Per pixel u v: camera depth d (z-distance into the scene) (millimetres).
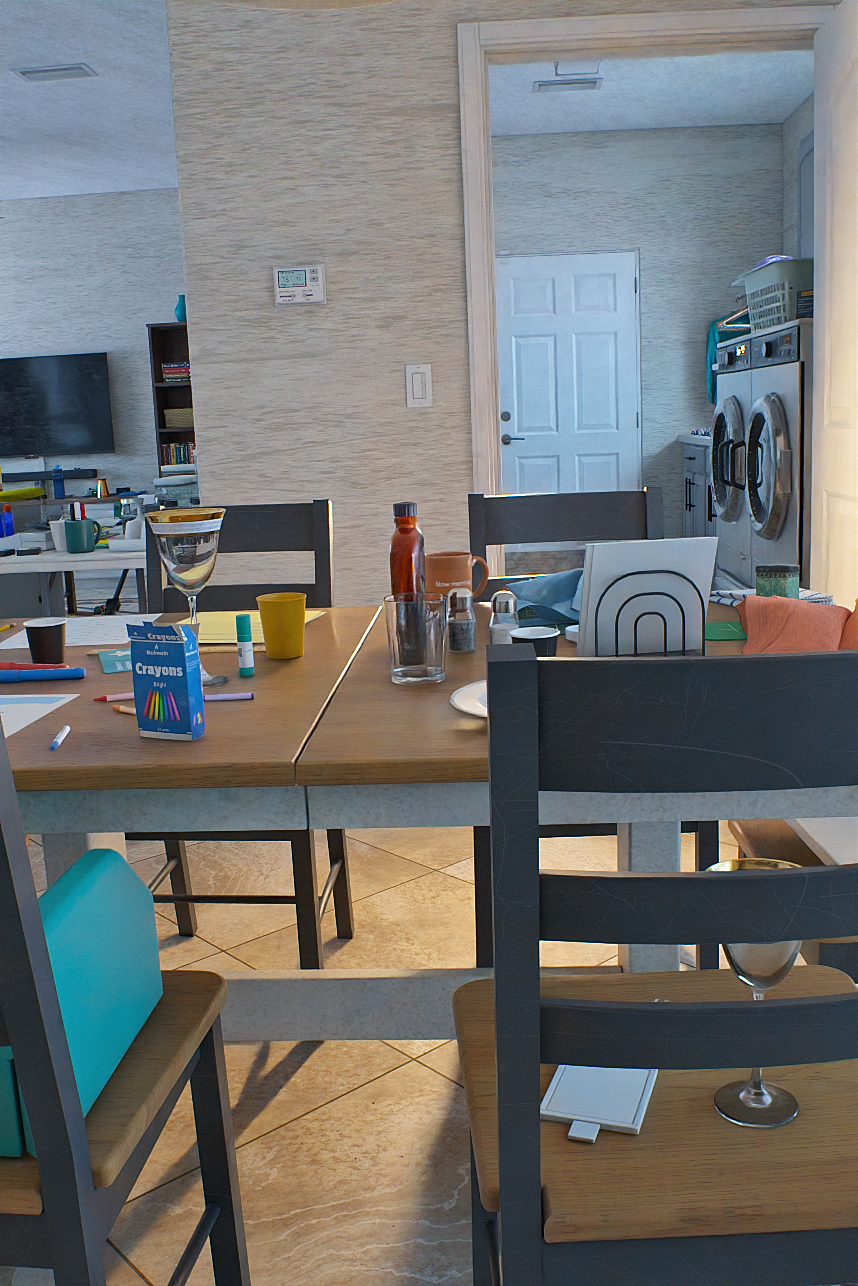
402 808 1194
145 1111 1092
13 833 875
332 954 2427
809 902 812
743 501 4679
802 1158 972
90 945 1085
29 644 1662
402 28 2999
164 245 8128
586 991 1281
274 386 3195
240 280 3146
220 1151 1362
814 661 749
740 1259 931
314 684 1471
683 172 6949
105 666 1633
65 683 1539
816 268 3019
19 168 7189
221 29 3025
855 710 762
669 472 7294
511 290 7143
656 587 1505
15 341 8316
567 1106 1056
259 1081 1961
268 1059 2030
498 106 6293
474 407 3161
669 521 7352
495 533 2323
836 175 2818
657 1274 934
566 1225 915
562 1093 1077
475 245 3077
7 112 5910
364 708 1338
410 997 1678
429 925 2548
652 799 1177
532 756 785
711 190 6959
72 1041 1036
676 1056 860
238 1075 1982
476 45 2984
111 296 8217
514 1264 926
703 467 6460
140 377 8314
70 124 6224
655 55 3094
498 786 792
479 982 1313
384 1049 2048
